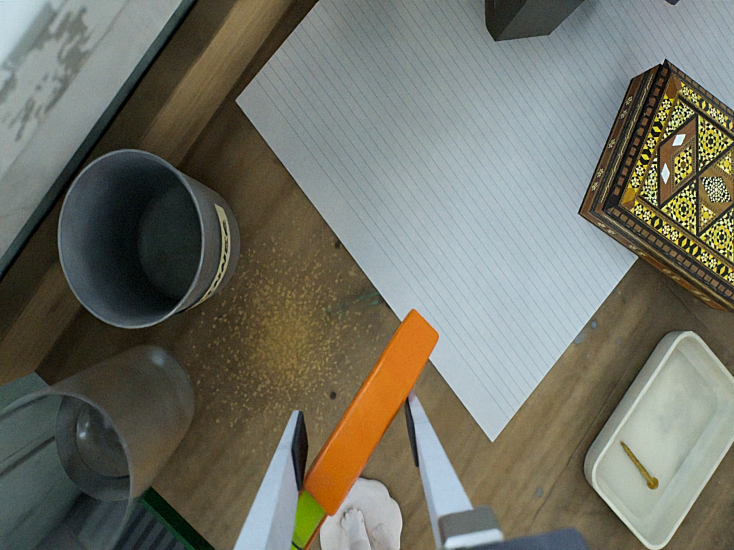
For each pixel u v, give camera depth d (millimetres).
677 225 321
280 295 337
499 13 318
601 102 354
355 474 201
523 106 348
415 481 352
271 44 329
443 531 129
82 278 228
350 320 342
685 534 376
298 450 204
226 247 276
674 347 347
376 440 204
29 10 111
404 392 207
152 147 273
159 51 259
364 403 206
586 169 355
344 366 343
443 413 352
